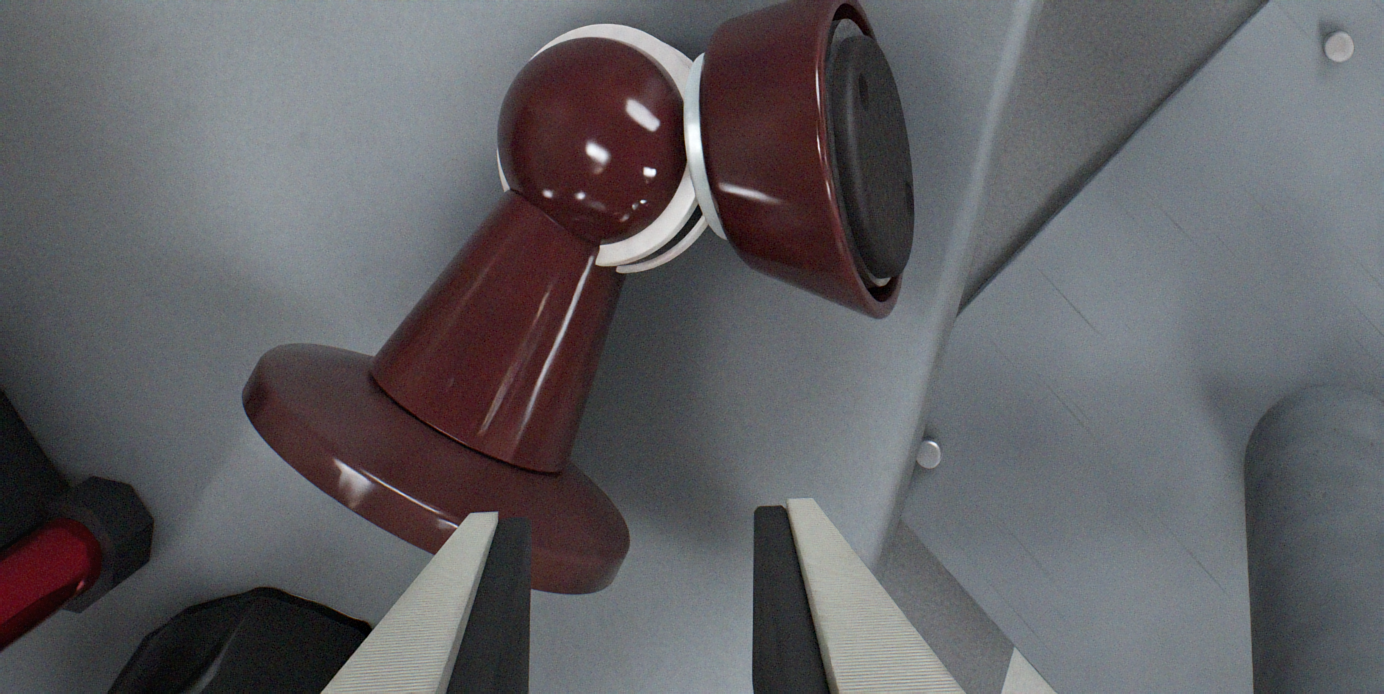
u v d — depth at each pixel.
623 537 0.260
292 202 0.291
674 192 0.249
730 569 0.284
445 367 0.245
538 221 0.251
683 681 0.288
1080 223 1.132
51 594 0.281
